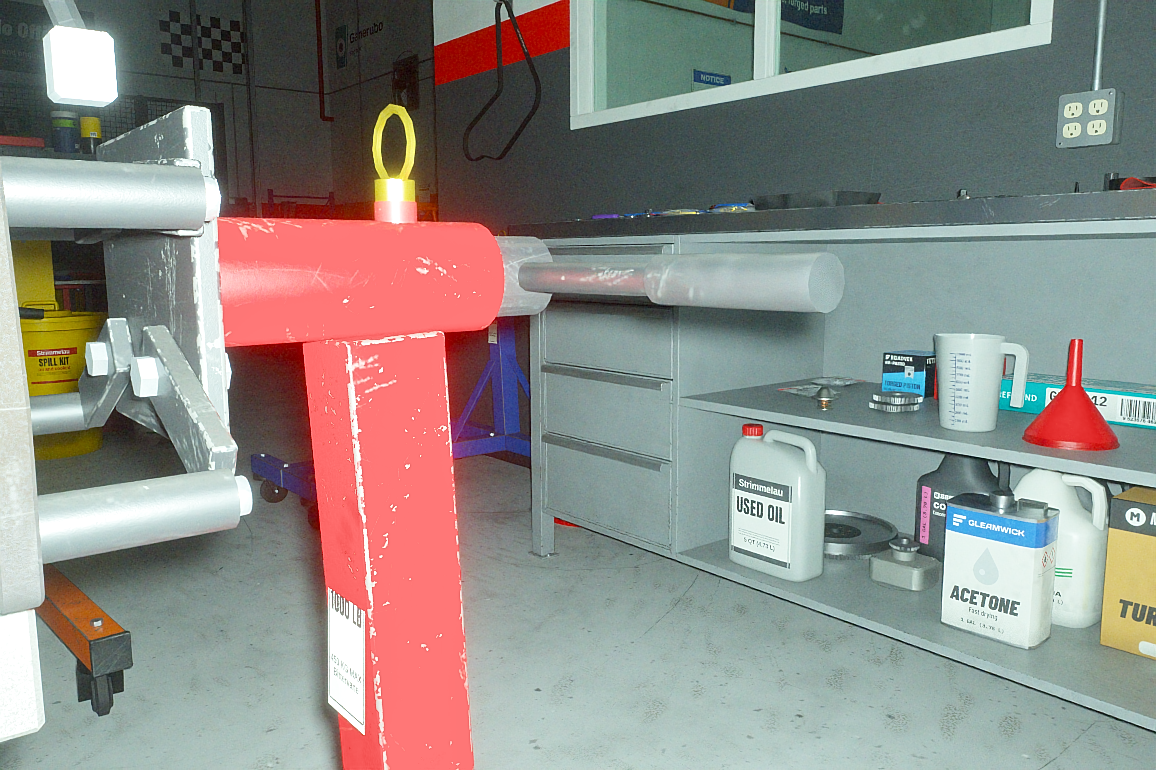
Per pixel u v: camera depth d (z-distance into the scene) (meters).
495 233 3.542
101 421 0.605
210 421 0.410
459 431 3.216
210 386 0.439
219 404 0.442
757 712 1.621
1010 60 1.952
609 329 2.153
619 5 4.209
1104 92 1.766
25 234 0.569
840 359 2.272
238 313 0.504
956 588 1.606
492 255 0.604
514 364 3.275
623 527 2.180
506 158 3.438
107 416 0.598
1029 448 1.444
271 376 6.306
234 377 6.266
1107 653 1.514
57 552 0.344
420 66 12.331
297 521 2.819
